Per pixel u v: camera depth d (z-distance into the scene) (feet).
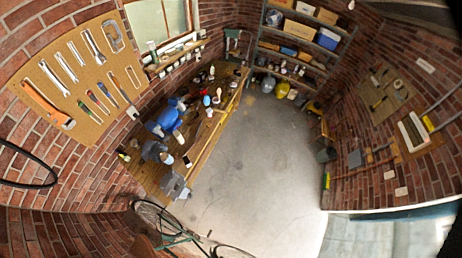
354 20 2.256
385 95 1.721
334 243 2.185
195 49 3.359
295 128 6.371
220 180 4.834
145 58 2.483
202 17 3.322
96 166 1.874
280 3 3.423
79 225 1.000
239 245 3.102
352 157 2.959
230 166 5.211
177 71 3.633
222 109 3.487
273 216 3.743
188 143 2.848
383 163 1.446
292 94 7.506
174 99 2.750
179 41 3.088
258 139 6.011
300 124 6.540
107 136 2.093
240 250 2.896
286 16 4.396
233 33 4.867
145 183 2.210
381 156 1.614
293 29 4.094
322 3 2.776
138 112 2.822
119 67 1.788
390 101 1.522
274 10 4.451
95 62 1.286
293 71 6.666
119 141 2.460
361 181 2.128
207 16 3.511
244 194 4.437
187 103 3.584
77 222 1.017
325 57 4.750
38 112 0.562
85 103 1.365
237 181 4.793
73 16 0.589
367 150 2.332
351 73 4.172
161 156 2.261
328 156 4.189
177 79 3.819
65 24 0.546
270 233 3.296
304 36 4.036
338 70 4.678
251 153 5.566
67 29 0.613
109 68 1.595
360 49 2.949
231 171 5.071
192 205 4.163
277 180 4.702
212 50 5.078
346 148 3.677
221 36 5.227
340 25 2.965
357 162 2.577
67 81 0.932
